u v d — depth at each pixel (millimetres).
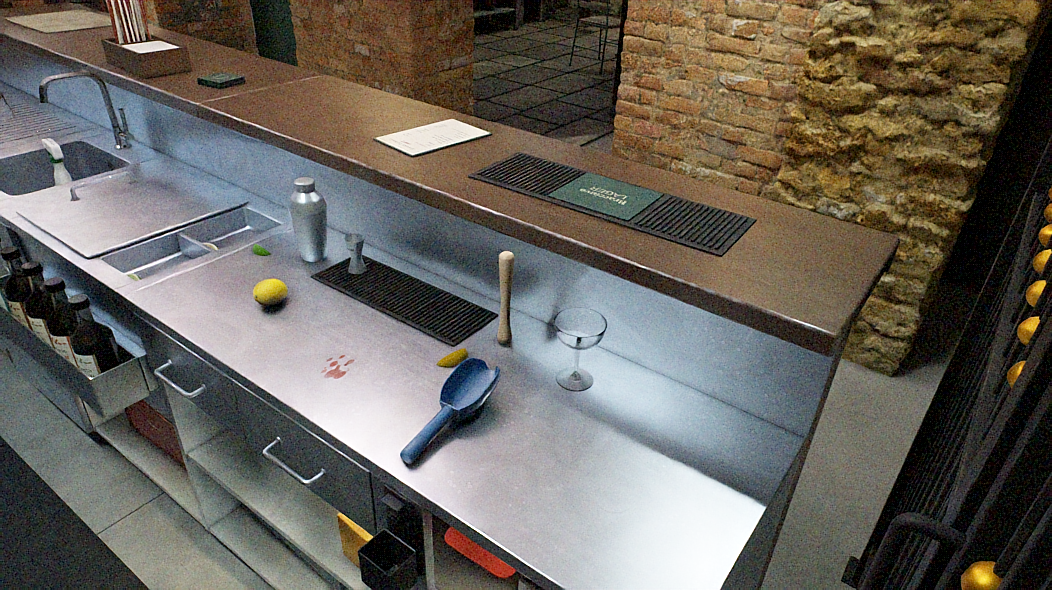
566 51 7679
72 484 2173
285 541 1869
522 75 6709
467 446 1163
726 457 1167
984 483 508
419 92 4515
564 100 6041
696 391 1314
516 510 1052
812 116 2604
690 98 3203
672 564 981
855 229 1398
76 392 1632
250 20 6148
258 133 1788
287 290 1510
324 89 2083
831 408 2647
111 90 2267
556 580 951
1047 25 2926
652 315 1308
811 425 1198
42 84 2010
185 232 1804
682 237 1324
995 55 2189
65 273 1742
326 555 1527
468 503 1059
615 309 1357
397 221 1652
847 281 1213
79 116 2498
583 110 5815
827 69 2496
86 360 1546
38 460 2252
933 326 3174
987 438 531
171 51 2124
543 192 1475
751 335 1197
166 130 2154
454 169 1580
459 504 1057
